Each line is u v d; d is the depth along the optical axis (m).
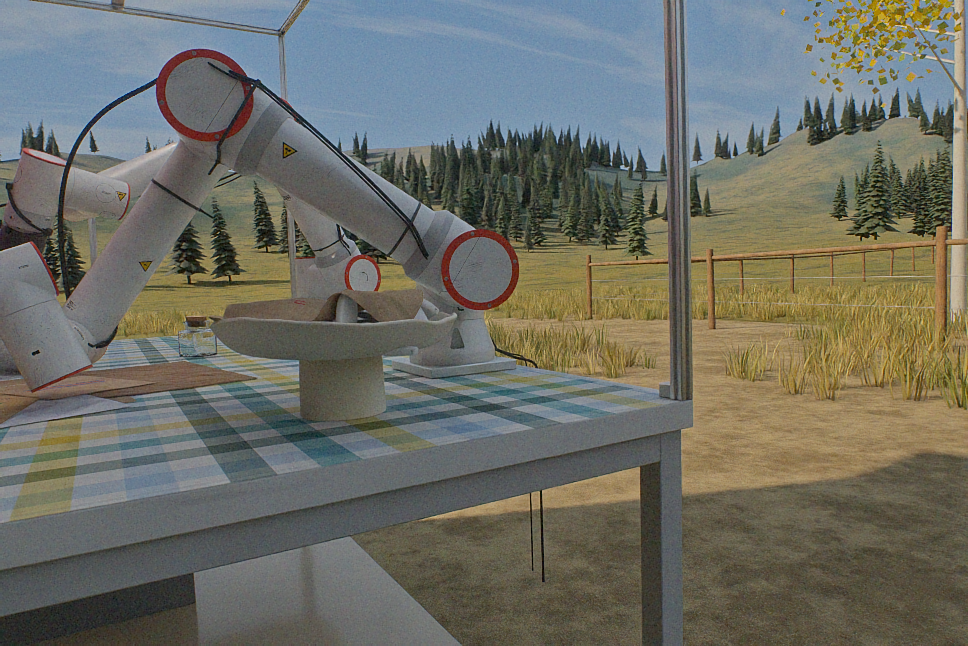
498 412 0.760
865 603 1.816
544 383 0.952
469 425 0.699
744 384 5.344
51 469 0.578
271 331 0.646
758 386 5.230
